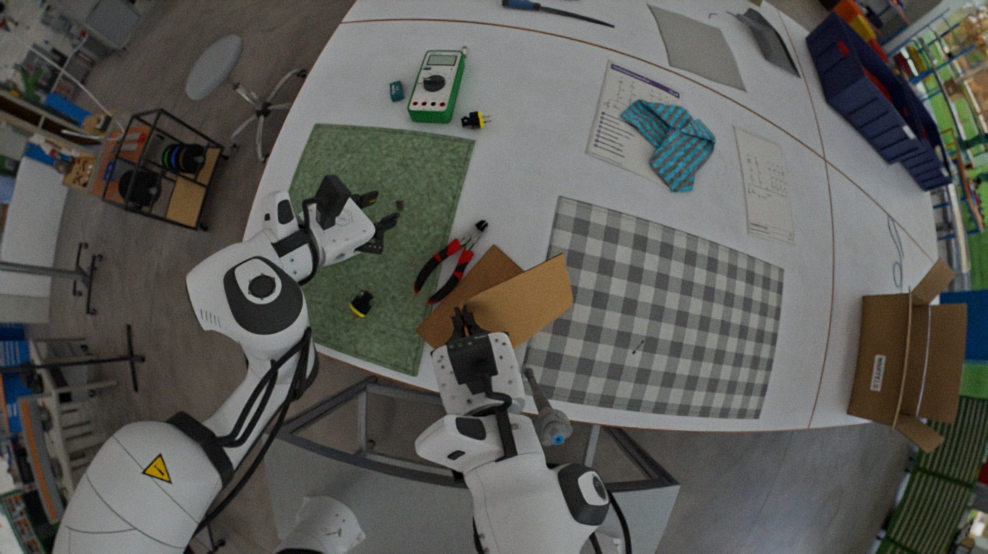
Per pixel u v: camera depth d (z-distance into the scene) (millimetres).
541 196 576
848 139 583
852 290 529
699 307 544
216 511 170
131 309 1457
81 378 1200
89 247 1561
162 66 1775
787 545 1106
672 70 607
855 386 482
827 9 1693
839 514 1077
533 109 596
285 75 1450
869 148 579
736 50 618
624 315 548
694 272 552
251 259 285
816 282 538
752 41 625
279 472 574
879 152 562
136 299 1464
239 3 1791
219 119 1590
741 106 594
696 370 531
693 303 546
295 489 569
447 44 623
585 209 570
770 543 1133
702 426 517
